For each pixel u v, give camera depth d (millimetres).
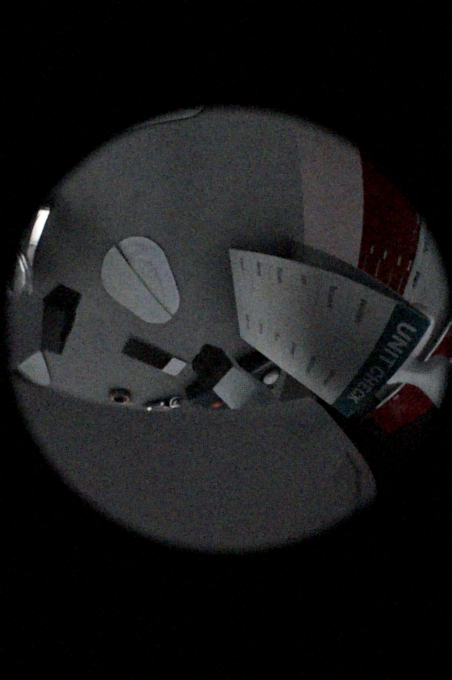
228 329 182
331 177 244
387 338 54
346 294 67
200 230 110
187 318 152
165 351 163
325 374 105
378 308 54
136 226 88
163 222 95
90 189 53
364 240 875
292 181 104
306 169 221
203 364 83
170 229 100
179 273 125
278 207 118
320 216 315
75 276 83
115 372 149
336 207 310
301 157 198
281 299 110
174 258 115
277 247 145
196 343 174
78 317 101
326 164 216
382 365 61
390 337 52
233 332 187
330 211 313
